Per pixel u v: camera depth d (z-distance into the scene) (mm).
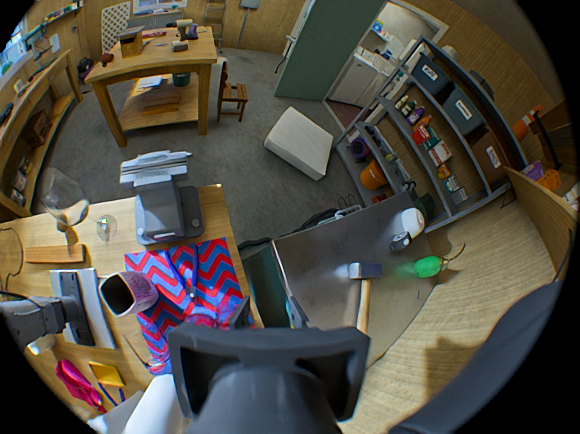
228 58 2572
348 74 2320
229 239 385
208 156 1502
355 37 1599
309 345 55
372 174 1673
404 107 1350
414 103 1247
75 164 940
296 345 56
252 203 1428
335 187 1815
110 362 118
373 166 1675
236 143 1671
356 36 1584
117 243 280
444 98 1007
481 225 545
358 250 422
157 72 852
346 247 415
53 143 842
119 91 1502
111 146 1186
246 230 1305
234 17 2257
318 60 1885
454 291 325
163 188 289
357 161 2017
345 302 340
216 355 60
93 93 1334
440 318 265
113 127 1005
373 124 1867
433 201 1218
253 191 1484
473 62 557
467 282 302
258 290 595
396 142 1667
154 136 1405
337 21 1357
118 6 945
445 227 1052
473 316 157
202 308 288
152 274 284
